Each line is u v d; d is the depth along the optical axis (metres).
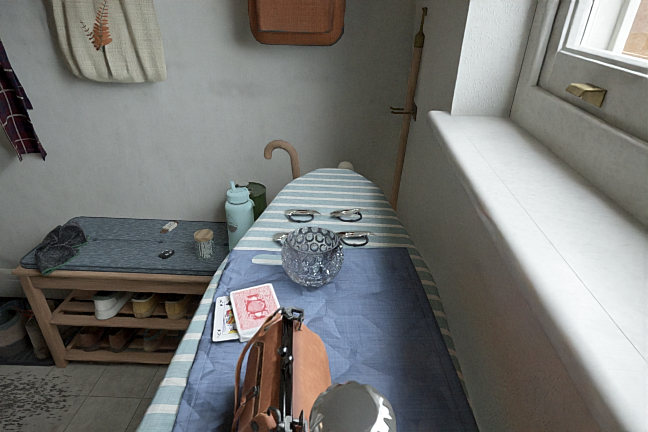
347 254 0.729
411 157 1.245
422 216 1.033
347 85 1.409
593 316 0.308
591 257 0.375
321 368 0.412
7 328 1.607
